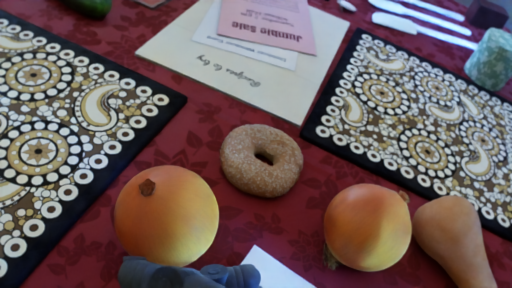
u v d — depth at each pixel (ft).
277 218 1.294
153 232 0.895
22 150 1.220
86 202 1.154
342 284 1.187
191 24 1.896
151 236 0.896
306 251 1.236
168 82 1.605
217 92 1.631
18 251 1.009
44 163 1.209
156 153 1.355
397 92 1.918
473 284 1.175
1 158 1.182
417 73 2.091
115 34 1.740
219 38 1.864
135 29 1.797
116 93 1.481
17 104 1.337
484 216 1.496
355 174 1.503
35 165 1.196
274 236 1.247
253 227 1.251
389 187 1.499
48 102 1.376
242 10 2.075
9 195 1.108
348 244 1.091
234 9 2.061
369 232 1.064
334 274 1.204
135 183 0.949
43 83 1.431
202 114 1.528
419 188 1.511
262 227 1.259
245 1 2.149
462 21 2.813
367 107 1.777
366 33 2.249
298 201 1.358
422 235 1.237
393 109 1.816
